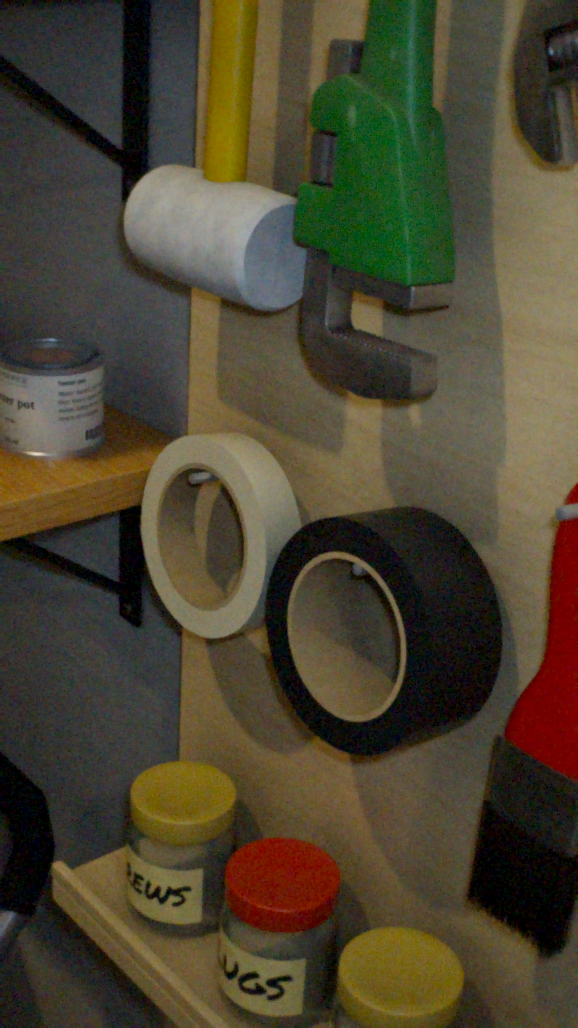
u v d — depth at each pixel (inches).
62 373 31.68
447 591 23.91
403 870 29.15
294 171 26.76
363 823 29.89
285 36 26.06
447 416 25.02
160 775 32.57
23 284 38.73
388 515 25.13
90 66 33.62
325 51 25.31
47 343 33.44
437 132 22.01
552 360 22.79
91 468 32.16
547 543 23.82
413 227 21.75
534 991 26.74
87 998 46.71
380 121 21.64
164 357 33.98
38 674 43.76
